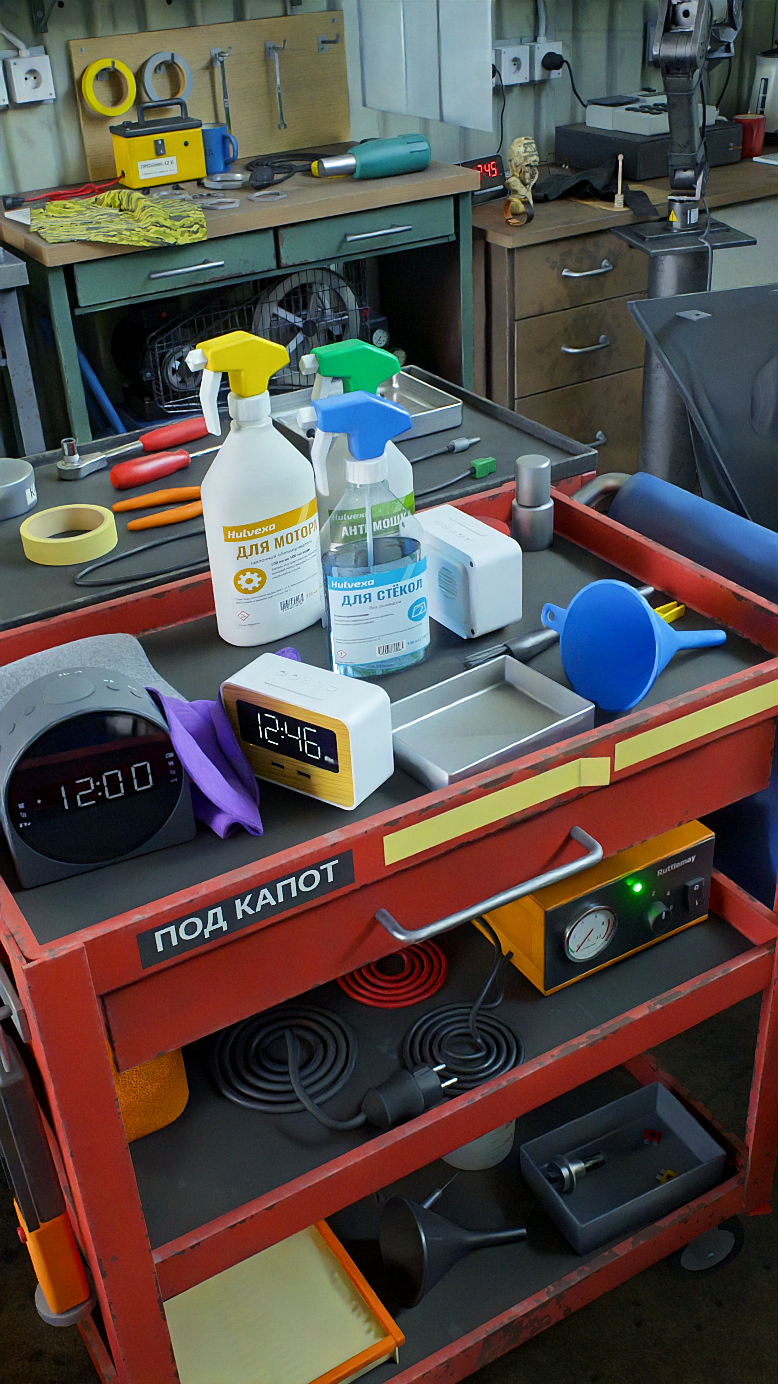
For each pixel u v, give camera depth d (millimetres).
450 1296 1386
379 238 2782
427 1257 1336
